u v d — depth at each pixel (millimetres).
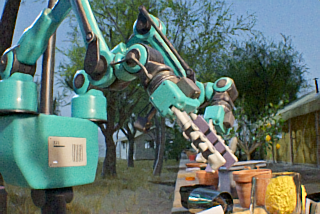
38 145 889
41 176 879
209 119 814
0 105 823
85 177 1042
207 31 11168
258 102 18436
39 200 947
